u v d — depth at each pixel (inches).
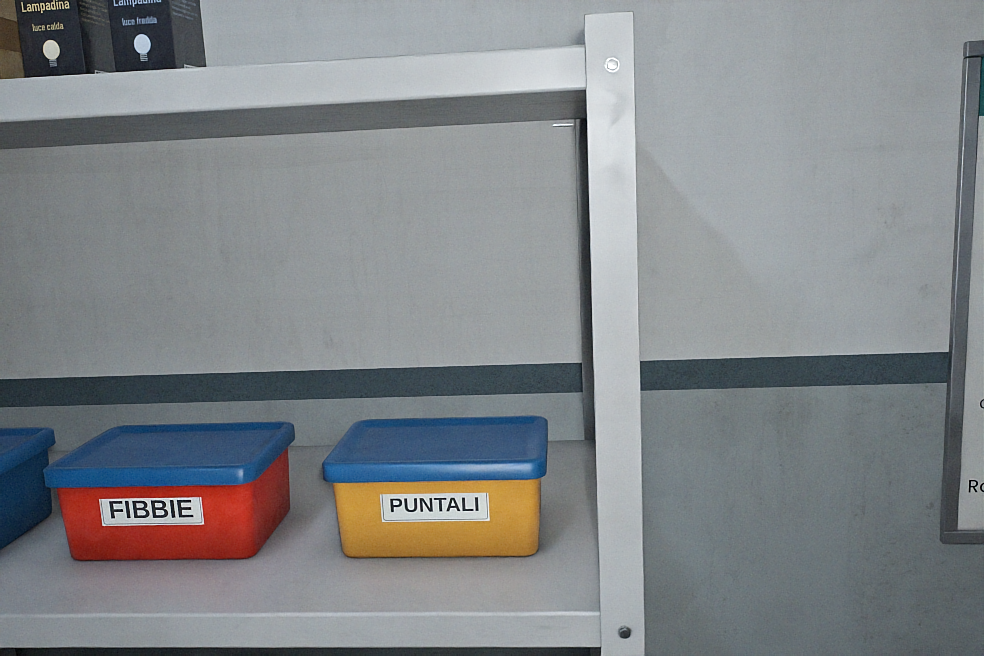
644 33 41.39
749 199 42.41
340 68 25.13
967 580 45.05
